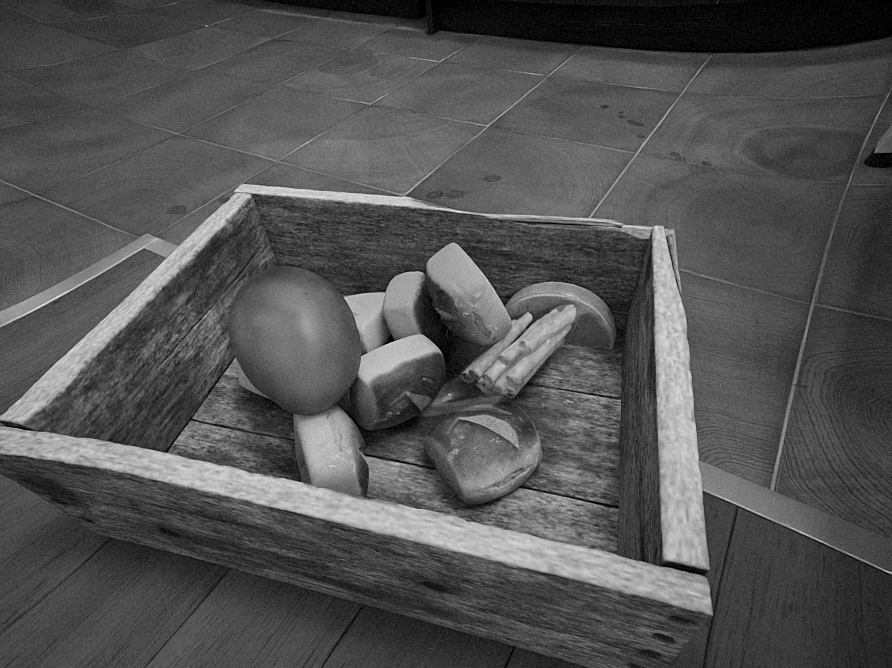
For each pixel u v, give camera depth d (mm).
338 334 437
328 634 426
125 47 1637
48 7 1858
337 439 434
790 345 609
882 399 551
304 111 1222
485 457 447
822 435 524
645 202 845
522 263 584
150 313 488
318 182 972
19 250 868
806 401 554
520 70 1312
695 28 1269
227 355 612
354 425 469
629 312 581
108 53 1595
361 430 540
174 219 913
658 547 301
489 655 408
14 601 472
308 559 387
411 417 513
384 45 1538
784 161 900
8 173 1059
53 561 491
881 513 471
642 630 309
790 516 468
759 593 428
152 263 822
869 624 417
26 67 1476
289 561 403
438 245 596
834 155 895
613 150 978
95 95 1362
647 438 378
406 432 534
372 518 314
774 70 1161
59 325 729
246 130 1167
